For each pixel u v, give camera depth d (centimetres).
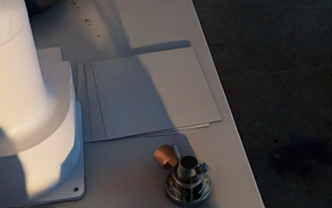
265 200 159.5
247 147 173.5
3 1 41.4
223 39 211.4
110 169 54.9
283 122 181.0
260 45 208.9
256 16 221.7
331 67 200.2
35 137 47.8
